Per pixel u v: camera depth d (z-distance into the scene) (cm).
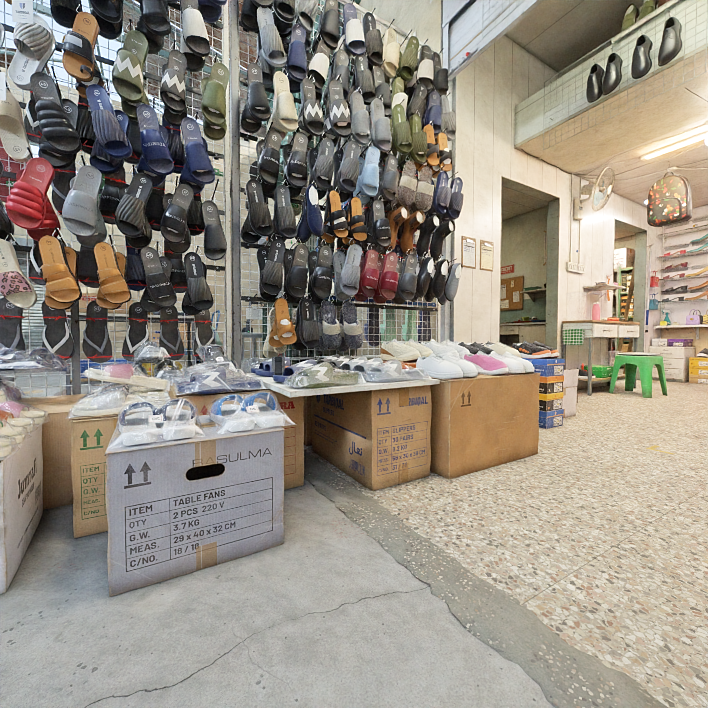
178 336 175.7
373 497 122.7
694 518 108.6
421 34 290.1
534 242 489.0
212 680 56.8
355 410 136.4
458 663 59.9
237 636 65.3
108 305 151.7
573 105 276.5
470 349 191.2
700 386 416.3
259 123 188.4
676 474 144.1
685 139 307.0
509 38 313.4
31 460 97.1
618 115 273.8
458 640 64.5
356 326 206.7
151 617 69.7
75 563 86.4
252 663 59.8
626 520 107.4
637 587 78.3
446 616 70.0
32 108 145.4
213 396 114.8
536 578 81.2
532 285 492.4
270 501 92.3
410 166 222.2
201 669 58.7
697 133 298.5
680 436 200.8
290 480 129.7
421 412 138.4
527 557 89.0
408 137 210.6
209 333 183.1
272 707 52.7
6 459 77.4
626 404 299.8
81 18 136.6
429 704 53.2
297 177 189.9
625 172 368.3
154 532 78.7
